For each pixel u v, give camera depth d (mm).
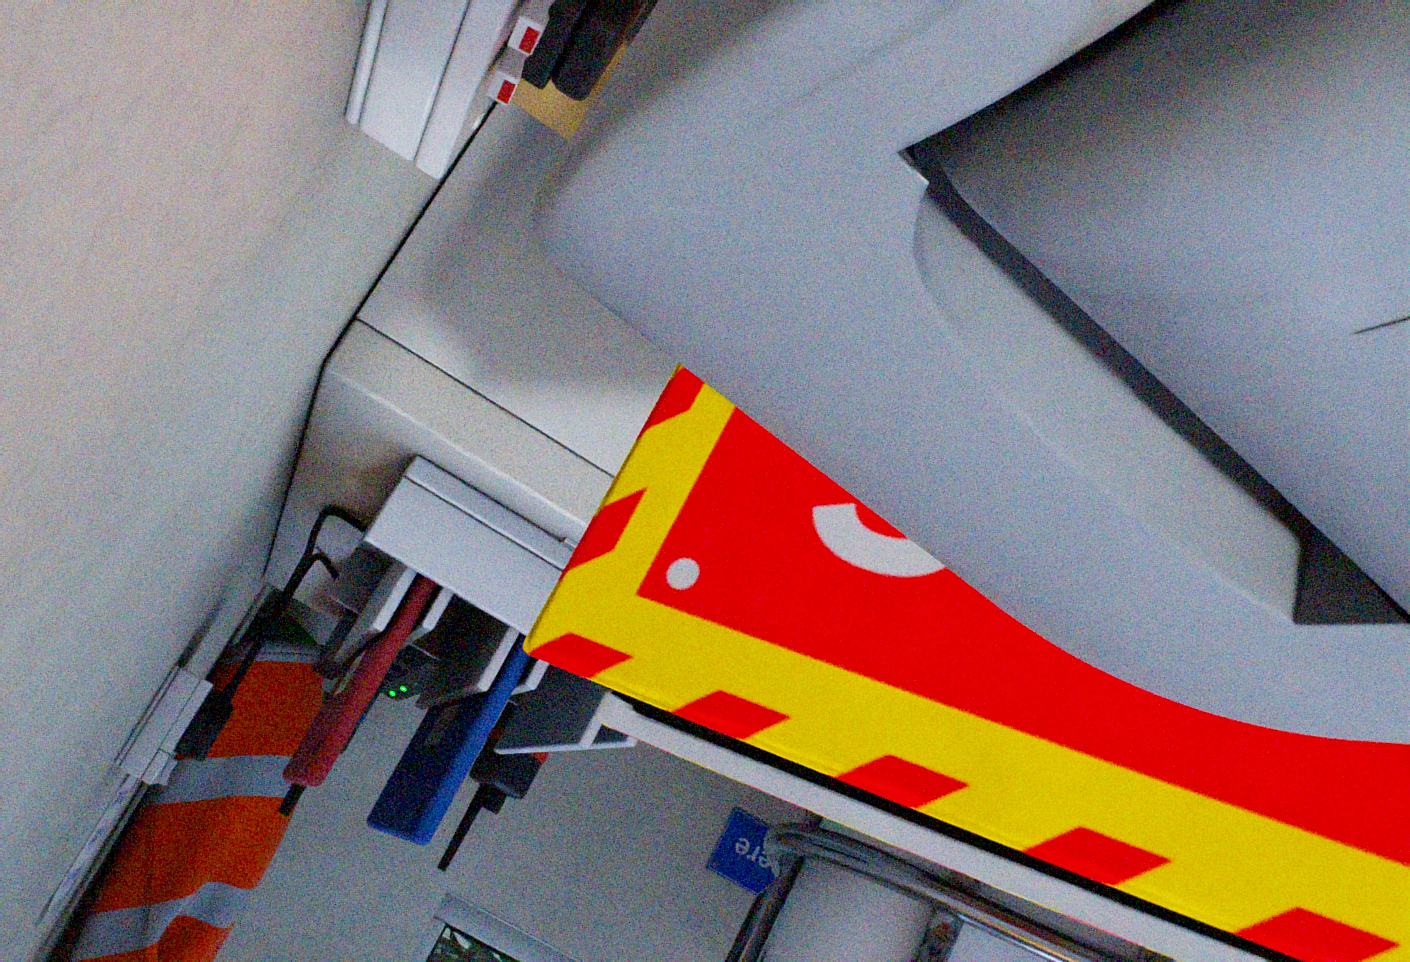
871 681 317
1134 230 61
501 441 775
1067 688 301
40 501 306
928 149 88
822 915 1037
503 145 809
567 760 2395
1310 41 51
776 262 90
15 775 527
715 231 90
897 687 314
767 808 2499
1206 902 271
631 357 810
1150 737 290
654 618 343
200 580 824
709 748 379
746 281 94
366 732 2292
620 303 116
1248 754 282
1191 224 58
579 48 359
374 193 547
